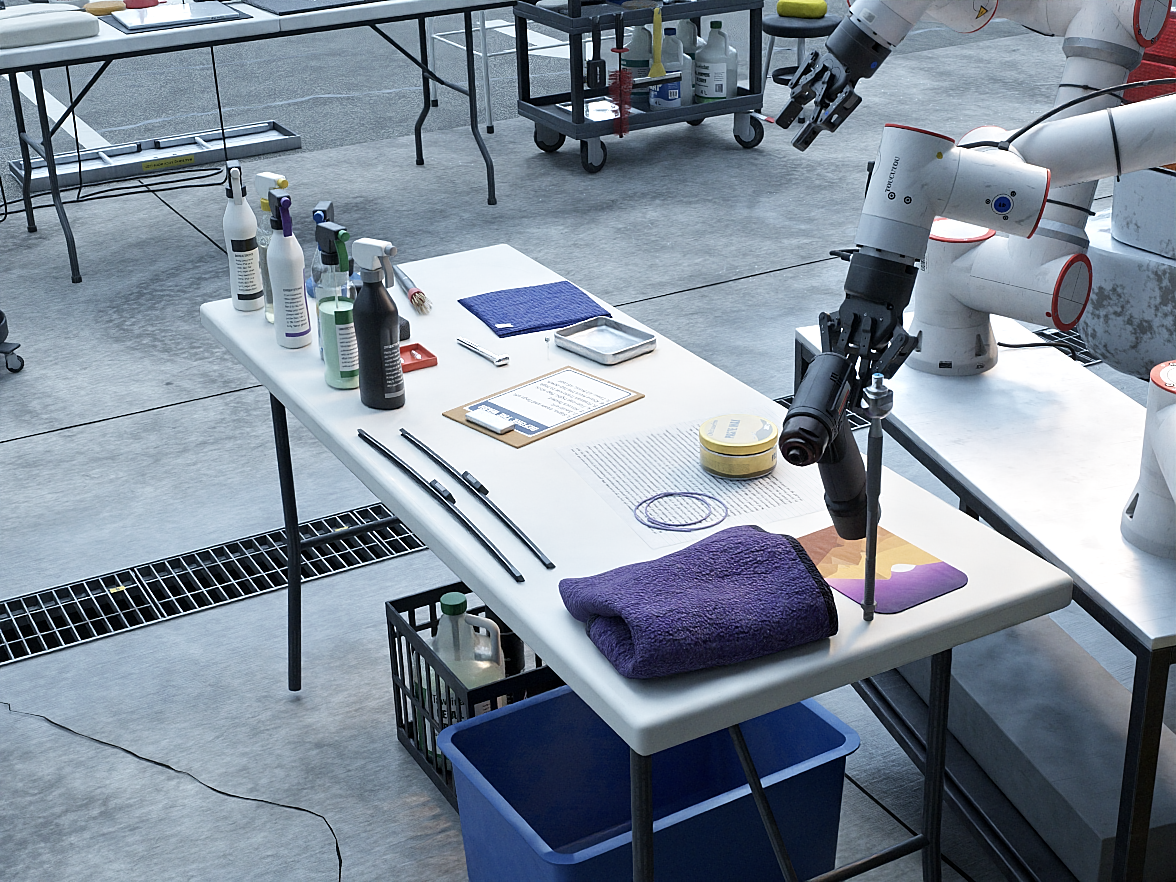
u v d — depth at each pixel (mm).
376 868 2757
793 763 2700
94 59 5203
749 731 2795
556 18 6119
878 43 2237
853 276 1927
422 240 5684
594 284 5239
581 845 2787
